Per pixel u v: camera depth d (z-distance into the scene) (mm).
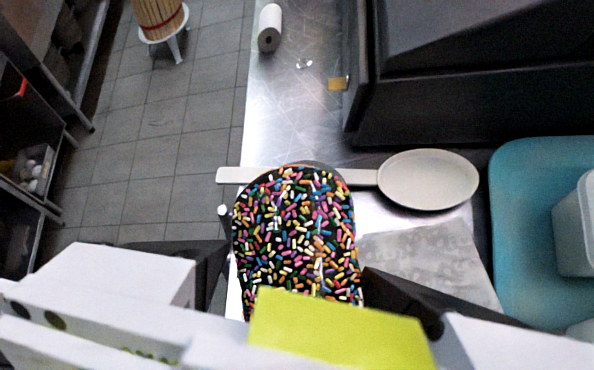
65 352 50
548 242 261
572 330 239
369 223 333
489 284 263
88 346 51
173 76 1545
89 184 1614
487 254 285
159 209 1425
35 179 1504
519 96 234
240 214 119
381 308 91
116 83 1692
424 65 233
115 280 67
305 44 396
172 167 1441
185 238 1353
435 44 214
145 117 1560
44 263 1634
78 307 58
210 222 1323
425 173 314
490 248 285
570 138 253
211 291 113
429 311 63
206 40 1512
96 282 67
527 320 259
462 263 284
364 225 334
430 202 308
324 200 102
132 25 1745
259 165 391
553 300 253
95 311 57
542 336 51
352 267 104
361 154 347
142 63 1647
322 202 101
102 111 1687
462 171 297
